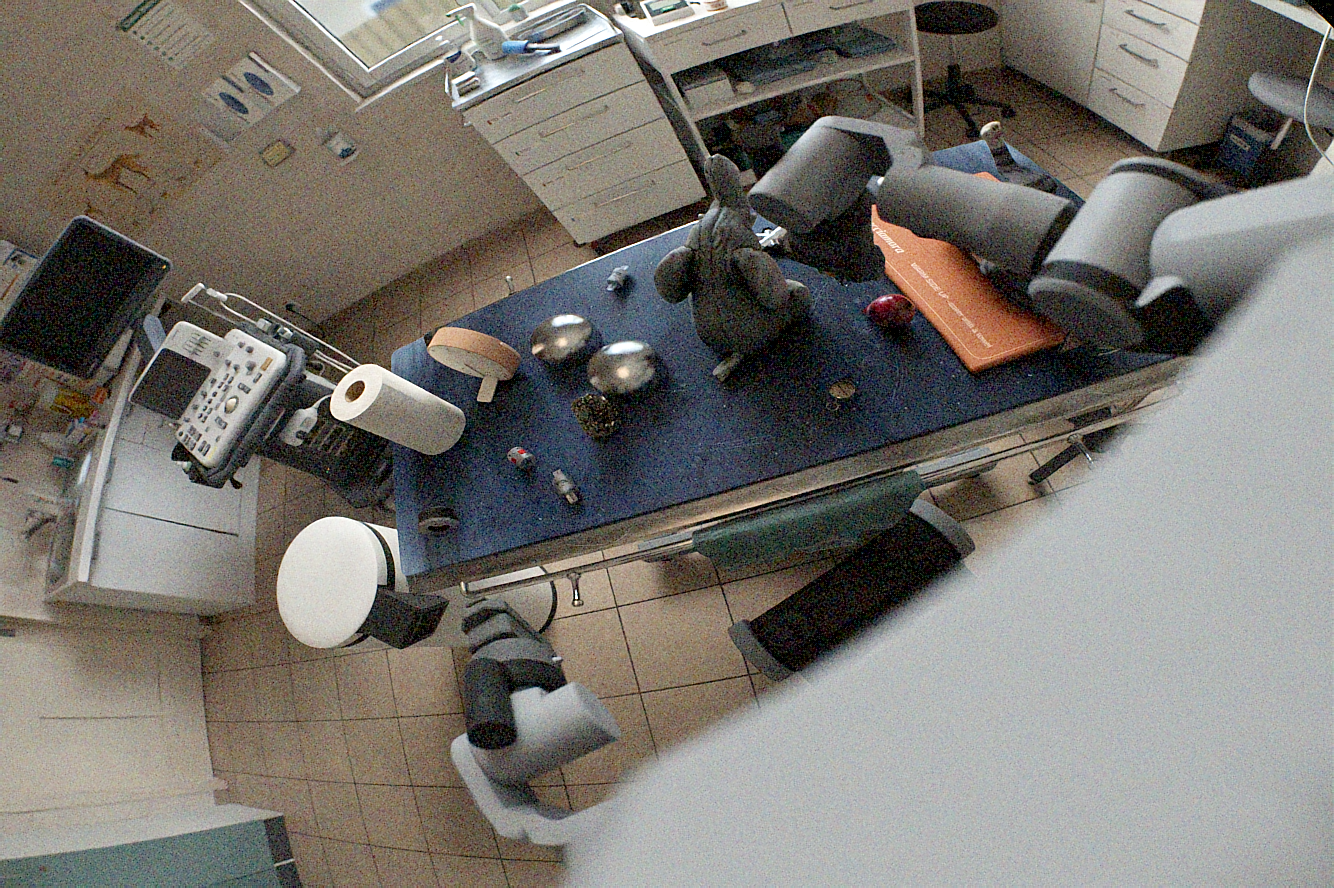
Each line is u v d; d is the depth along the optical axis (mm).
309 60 1234
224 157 1510
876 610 1065
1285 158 861
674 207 1777
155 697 1937
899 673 57
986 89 1557
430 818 1475
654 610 1446
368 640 1020
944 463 1163
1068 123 1359
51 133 1092
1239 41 574
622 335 847
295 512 2245
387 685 1720
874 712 54
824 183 359
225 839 1434
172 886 1143
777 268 630
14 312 985
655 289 855
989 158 681
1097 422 552
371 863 1493
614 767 1326
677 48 1156
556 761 355
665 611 1433
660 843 54
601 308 887
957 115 1574
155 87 1117
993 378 590
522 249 2232
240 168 1587
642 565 1506
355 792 1624
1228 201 137
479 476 864
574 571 785
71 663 1653
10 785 1149
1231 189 150
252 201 1762
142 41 929
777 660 1108
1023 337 573
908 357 646
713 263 599
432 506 885
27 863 803
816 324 716
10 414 1656
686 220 1905
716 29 1095
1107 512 52
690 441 735
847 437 648
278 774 1803
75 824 1232
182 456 1437
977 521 1182
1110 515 51
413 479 926
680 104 1370
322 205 1896
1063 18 981
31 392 1771
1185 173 169
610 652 1453
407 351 1067
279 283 2268
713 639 1354
